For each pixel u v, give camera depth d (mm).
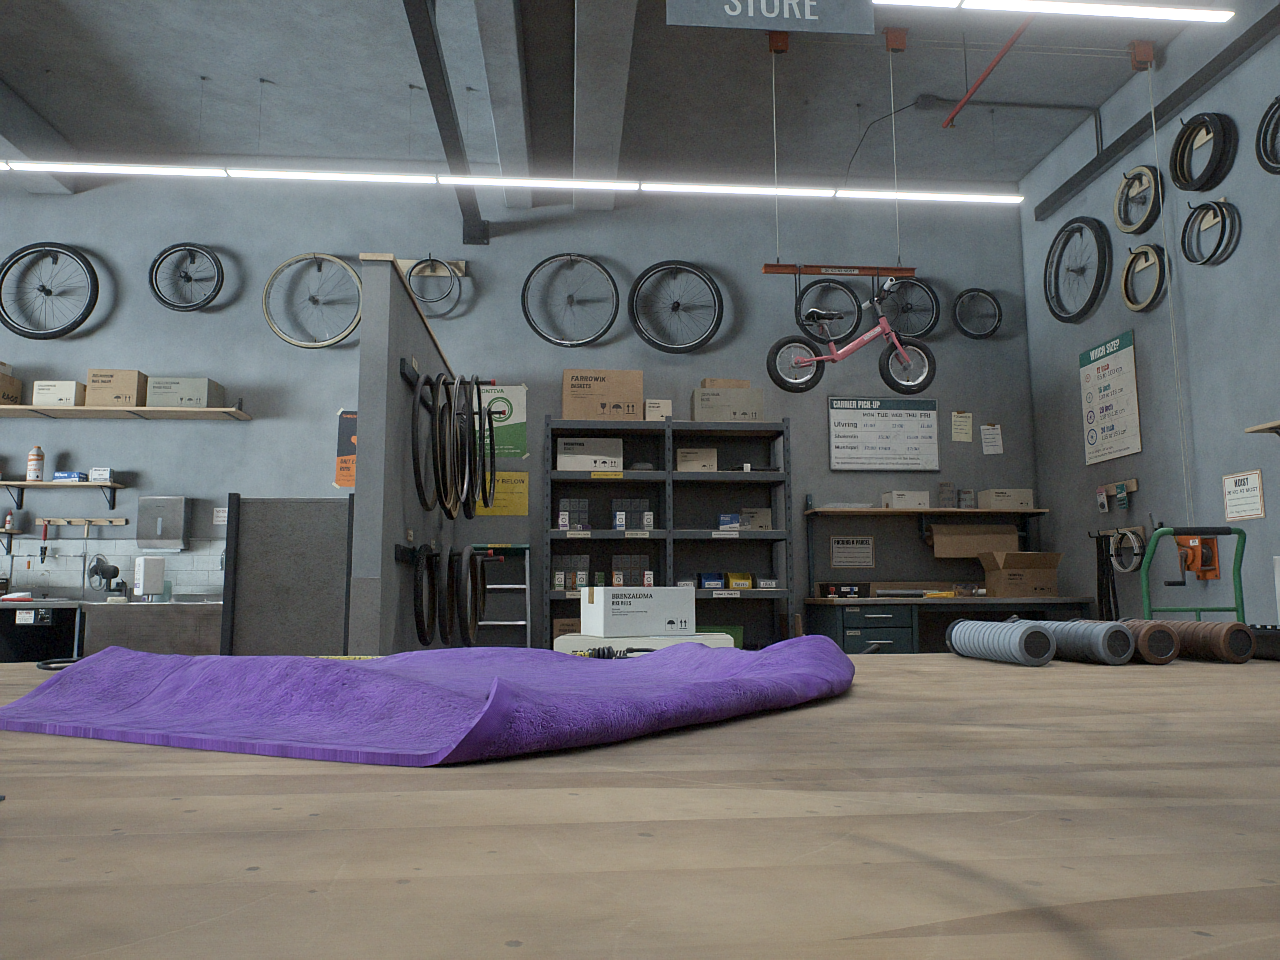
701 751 318
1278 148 4137
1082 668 666
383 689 358
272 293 6108
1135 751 313
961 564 6277
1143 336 5212
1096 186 5686
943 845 197
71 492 5834
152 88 5393
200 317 6046
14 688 553
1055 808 230
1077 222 5734
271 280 6027
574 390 5755
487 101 5558
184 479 5905
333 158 6262
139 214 6099
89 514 5827
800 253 6465
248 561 3919
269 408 6009
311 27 4826
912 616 5498
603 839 203
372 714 347
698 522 6157
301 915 155
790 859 187
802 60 5147
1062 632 736
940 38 4948
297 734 335
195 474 5915
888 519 6273
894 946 140
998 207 6642
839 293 6452
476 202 5839
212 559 5853
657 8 4685
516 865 184
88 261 5939
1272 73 4258
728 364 6316
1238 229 4472
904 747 324
